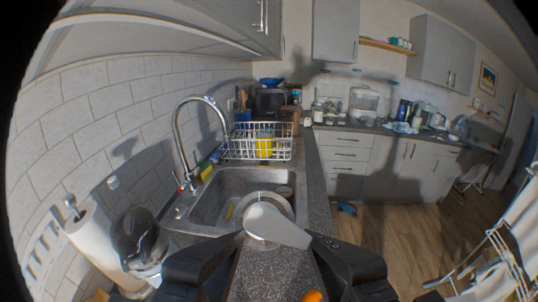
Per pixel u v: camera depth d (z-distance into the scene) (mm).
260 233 105
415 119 1439
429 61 1106
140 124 401
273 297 318
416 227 1535
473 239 1251
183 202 557
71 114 159
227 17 275
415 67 1272
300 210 546
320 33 1122
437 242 1332
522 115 1060
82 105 185
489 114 1386
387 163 1513
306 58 1515
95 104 224
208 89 807
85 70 160
